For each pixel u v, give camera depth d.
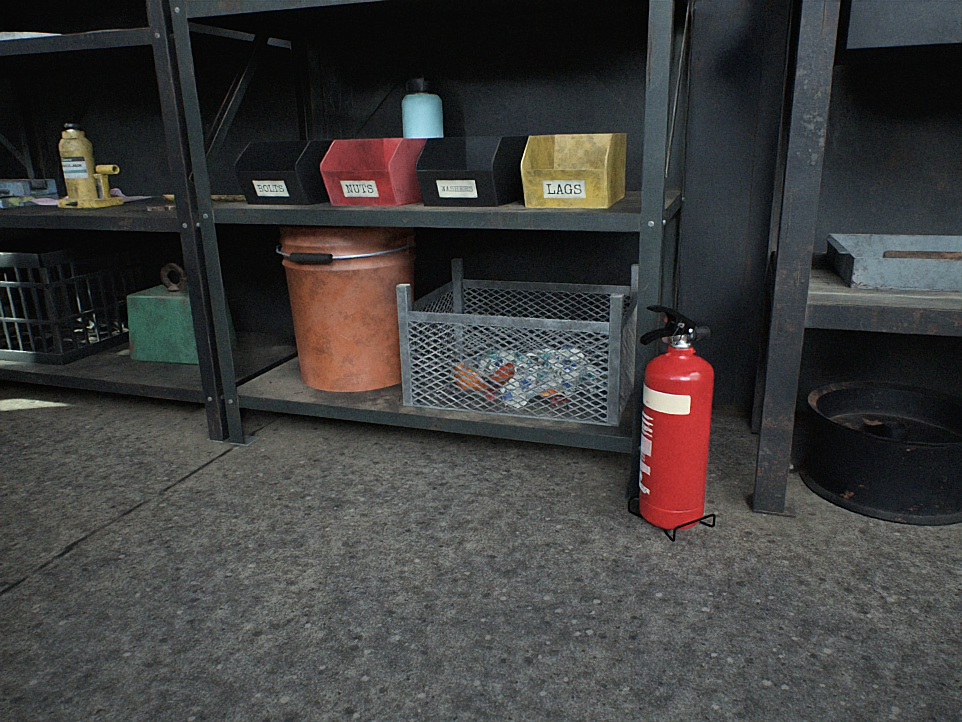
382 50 1.712
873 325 1.126
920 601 1.025
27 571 1.147
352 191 1.402
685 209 1.592
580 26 1.554
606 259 1.680
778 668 0.905
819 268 1.326
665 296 1.657
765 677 0.890
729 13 1.456
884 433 1.325
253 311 2.051
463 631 0.985
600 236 1.670
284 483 1.419
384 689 0.886
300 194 1.444
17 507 1.350
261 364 1.771
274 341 1.968
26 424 1.749
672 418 1.142
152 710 0.861
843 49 1.064
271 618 1.021
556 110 1.621
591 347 1.321
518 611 1.024
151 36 1.378
